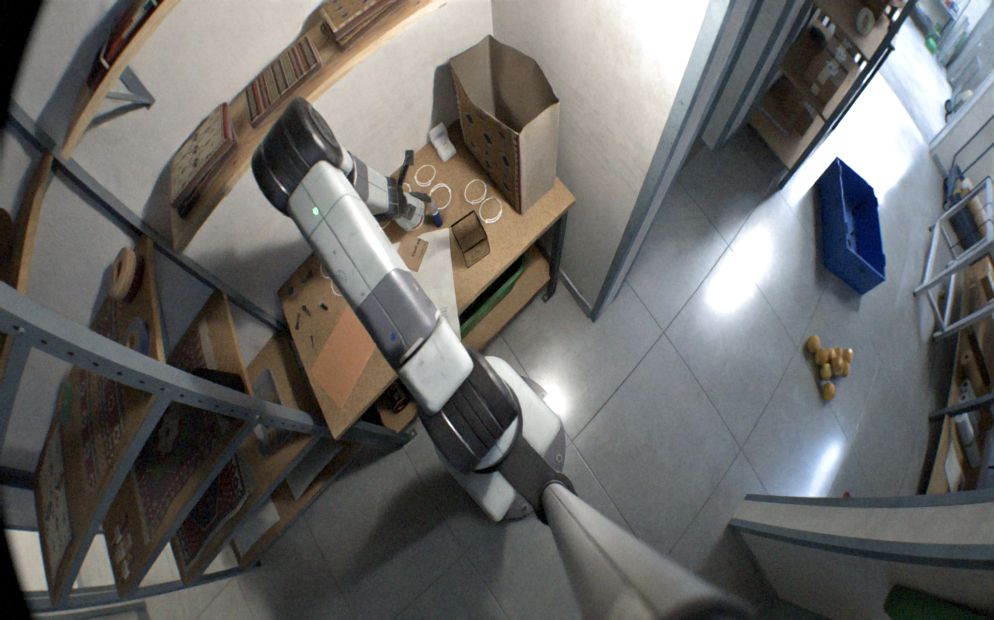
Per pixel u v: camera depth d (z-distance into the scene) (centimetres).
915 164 191.0
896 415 138.5
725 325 155.7
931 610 33.1
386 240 44.9
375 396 88.8
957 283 159.9
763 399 146.2
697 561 129.9
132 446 39.7
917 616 36.0
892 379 144.2
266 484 93.3
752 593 123.8
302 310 95.0
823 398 144.5
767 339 153.4
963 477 105.4
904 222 173.3
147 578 120.0
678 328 155.8
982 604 20.8
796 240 167.3
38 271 26.6
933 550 36.0
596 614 12.9
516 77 89.3
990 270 132.5
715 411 145.9
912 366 145.2
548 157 89.6
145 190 45.6
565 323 157.4
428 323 44.0
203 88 46.2
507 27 87.8
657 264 163.8
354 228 39.1
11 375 13.0
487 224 100.1
